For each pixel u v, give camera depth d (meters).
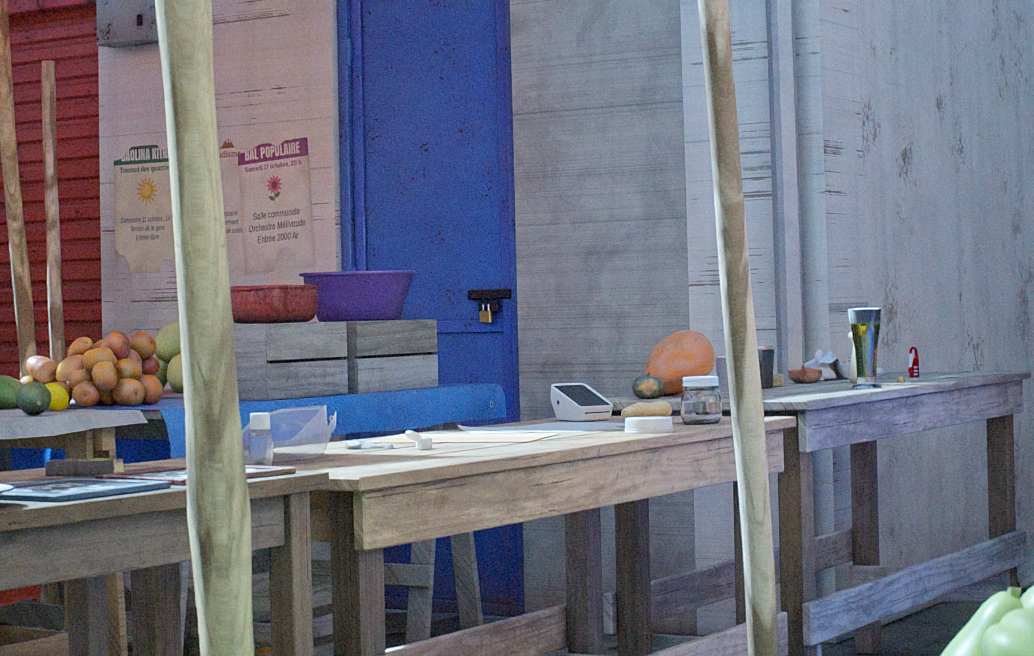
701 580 5.014
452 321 6.781
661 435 3.829
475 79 6.781
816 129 6.083
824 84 6.101
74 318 7.707
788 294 6.018
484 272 6.737
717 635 4.009
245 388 5.533
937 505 6.728
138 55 7.469
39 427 4.700
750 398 2.986
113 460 2.994
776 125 6.053
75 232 7.719
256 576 5.870
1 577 2.478
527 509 3.438
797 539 4.428
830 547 5.679
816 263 6.068
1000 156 7.431
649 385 4.629
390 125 6.951
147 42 7.396
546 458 3.467
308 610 2.964
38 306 7.822
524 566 6.548
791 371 5.275
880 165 6.442
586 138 6.488
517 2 6.637
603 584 6.398
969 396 5.273
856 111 6.299
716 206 2.988
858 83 6.324
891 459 6.405
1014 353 7.461
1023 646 1.374
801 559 4.421
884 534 6.331
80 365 5.683
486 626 4.205
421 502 3.180
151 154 7.415
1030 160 7.728
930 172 6.813
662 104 6.353
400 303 6.038
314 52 7.053
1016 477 7.422
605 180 6.447
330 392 5.728
